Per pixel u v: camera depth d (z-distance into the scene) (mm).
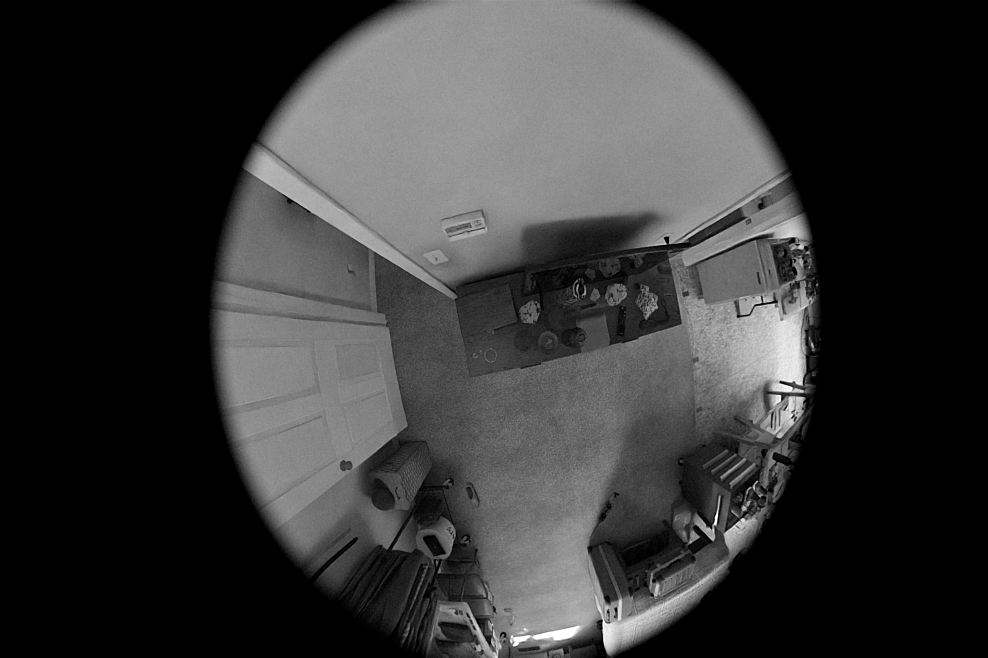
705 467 1475
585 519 1849
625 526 1835
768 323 1970
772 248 1105
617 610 1084
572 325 1151
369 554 963
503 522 1851
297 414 784
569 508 1859
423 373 1945
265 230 754
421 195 429
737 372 1934
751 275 1244
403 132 265
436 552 1465
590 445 1902
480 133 313
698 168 438
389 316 1978
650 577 1263
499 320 1010
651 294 1160
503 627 1722
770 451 1055
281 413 686
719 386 1926
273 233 817
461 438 1908
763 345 1952
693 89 213
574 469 1888
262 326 660
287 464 633
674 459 1881
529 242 838
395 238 563
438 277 991
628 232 897
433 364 1951
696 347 1956
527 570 1804
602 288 1163
